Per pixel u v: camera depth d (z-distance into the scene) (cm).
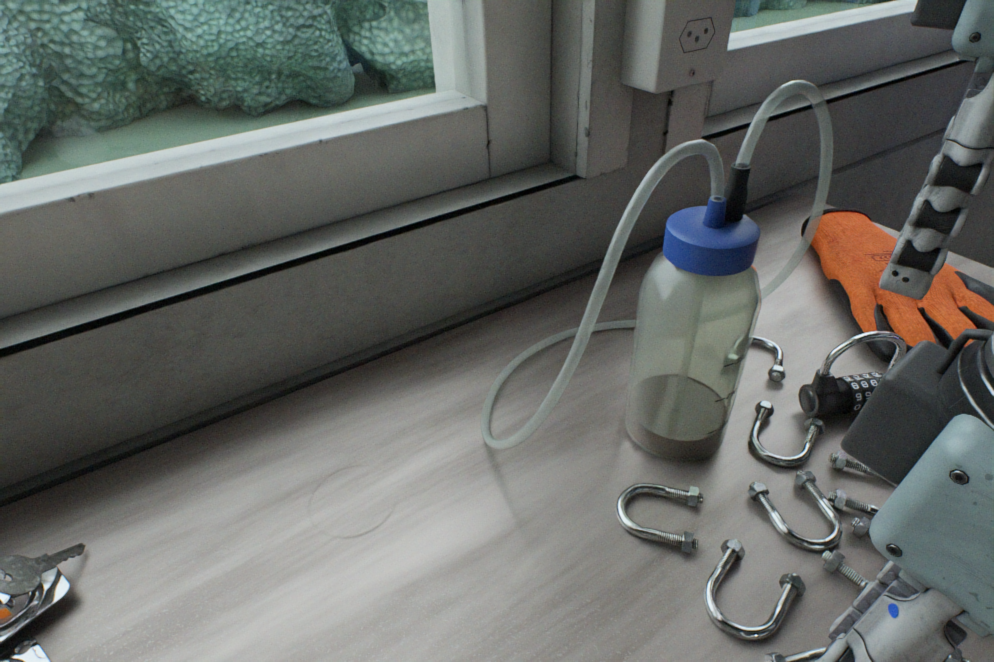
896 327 48.3
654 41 46.4
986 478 14.3
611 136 53.6
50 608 33.7
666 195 62.4
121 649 31.7
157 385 42.7
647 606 32.6
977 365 16.1
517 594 33.4
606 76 50.0
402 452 42.2
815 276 58.5
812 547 34.5
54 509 39.3
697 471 39.9
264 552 36.2
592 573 34.3
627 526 36.1
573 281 61.3
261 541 36.8
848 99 71.8
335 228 48.6
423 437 43.3
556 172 56.2
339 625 32.4
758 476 39.3
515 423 44.1
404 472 40.8
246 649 31.5
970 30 26.2
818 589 33.0
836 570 33.3
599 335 52.2
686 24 46.5
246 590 34.2
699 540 35.7
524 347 51.2
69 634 32.4
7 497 40.8
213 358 44.0
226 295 42.1
